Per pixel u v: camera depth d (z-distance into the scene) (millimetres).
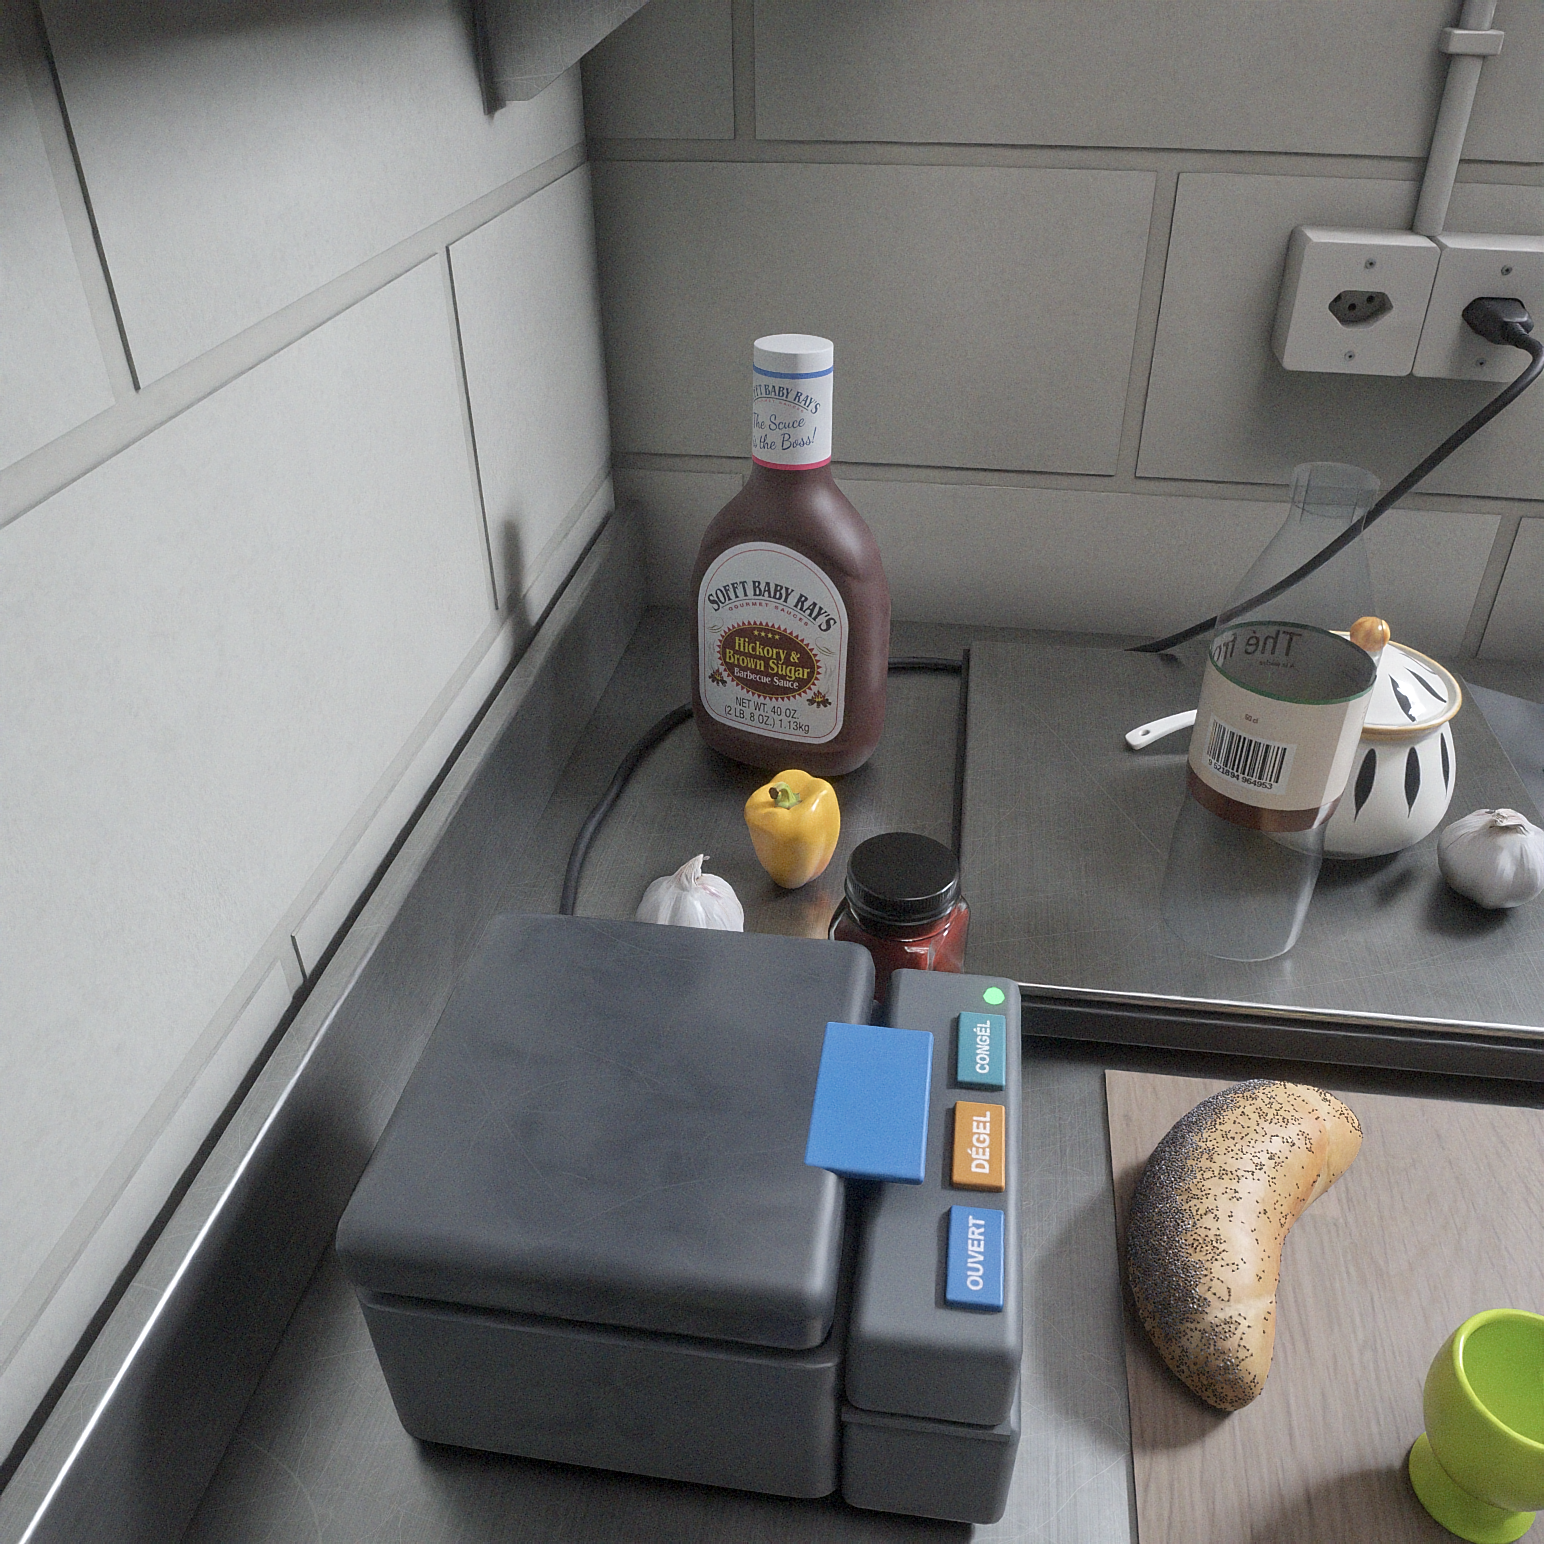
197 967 426
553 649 711
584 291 793
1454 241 708
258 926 464
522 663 694
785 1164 375
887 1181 373
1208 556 864
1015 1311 349
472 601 649
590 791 733
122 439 368
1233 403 805
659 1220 359
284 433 455
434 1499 405
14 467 326
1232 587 874
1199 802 537
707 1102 394
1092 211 755
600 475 869
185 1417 391
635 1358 363
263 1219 433
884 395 836
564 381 768
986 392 825
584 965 446
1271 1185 453
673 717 788
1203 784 530
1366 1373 434
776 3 718
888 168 759
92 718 363
